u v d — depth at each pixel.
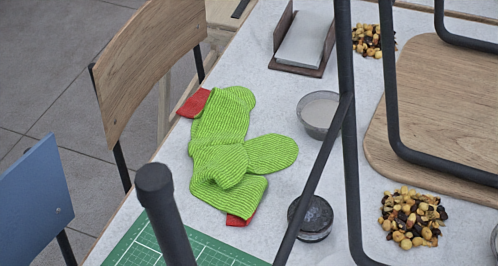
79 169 2.197
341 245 0.942
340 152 1.079
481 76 1.188
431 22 1.342
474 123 1.099
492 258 0.916
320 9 1.393
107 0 2.970
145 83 1.403
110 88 1.258
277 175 1.047
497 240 0.910
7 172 1.008
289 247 0.601
